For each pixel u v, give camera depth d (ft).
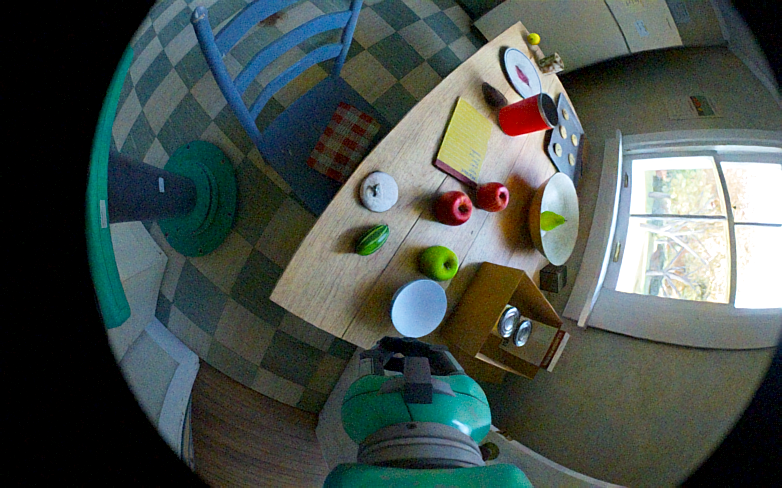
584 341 1.971
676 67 2.638
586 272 2.460
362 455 0.169
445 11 4.599
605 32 3.066
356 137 2.082
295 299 1.059
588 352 1.850
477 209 1.851
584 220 2.997
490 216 1.944
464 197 1.487
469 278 1.818
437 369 0.489
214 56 0.459
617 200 2.642
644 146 2.757
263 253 2.721
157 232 1.400
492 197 1.678
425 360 0.379
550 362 1.590
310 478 2.172
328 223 1.188
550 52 4.448
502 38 2.113
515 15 4.000
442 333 1.611
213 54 0.443
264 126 2.634
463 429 0.252
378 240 1.241
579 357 1.885
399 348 0.621
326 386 3.140
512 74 2.121
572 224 2.465
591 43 3.552
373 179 1.285
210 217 1.981
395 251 1.441
